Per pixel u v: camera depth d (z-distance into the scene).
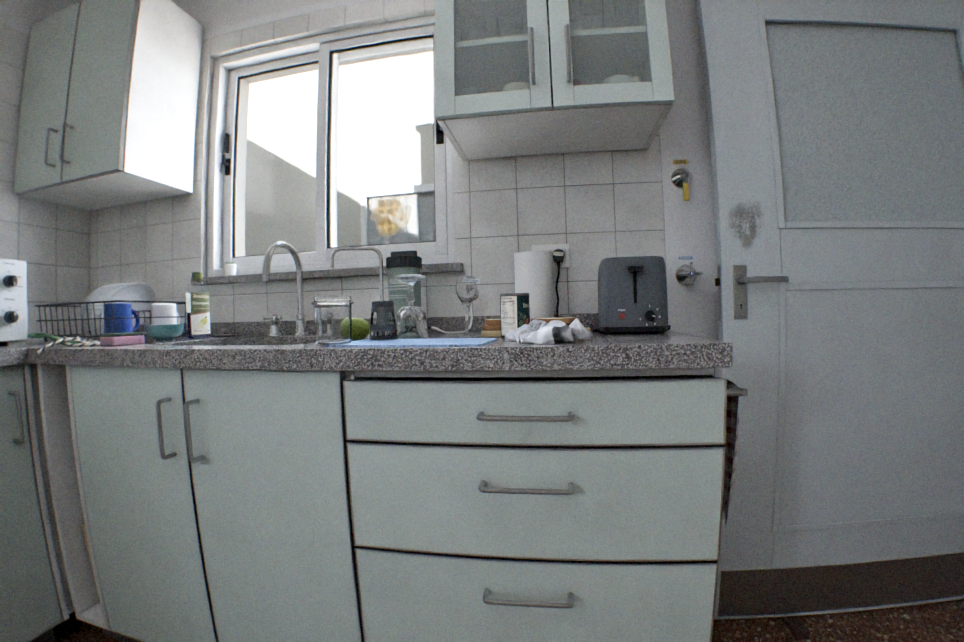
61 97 1.224
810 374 1.101
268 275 1.173
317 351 0.799
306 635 0.846
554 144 1.224
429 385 0.790
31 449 0.935
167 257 1.536
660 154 1.270
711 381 0.718
